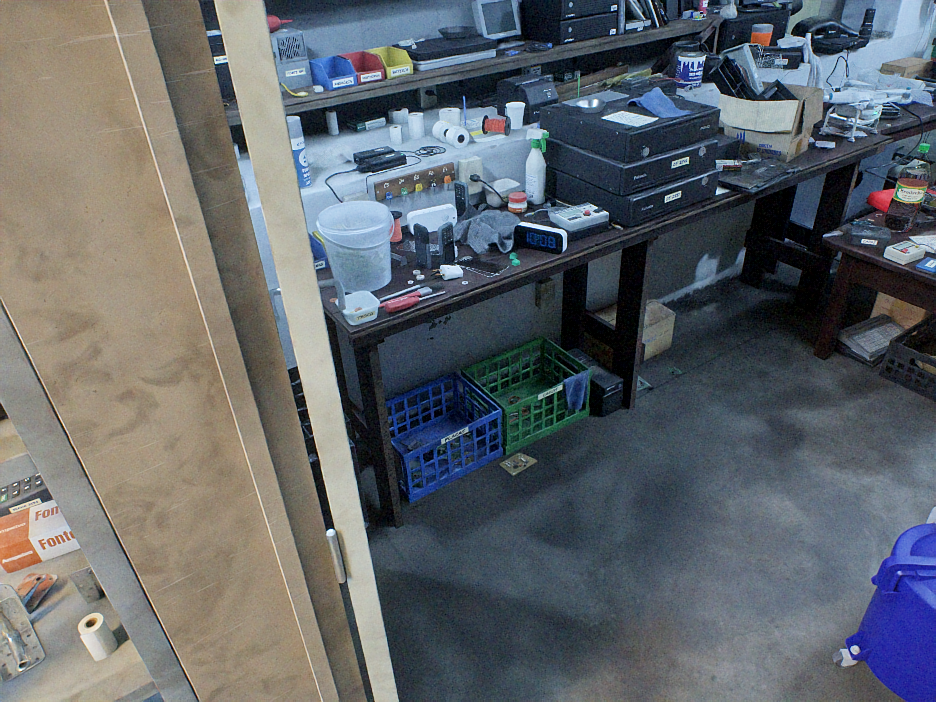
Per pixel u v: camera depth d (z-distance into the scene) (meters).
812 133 2.852
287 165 0.585
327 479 0.785
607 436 2.573
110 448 0.623
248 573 0.786
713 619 1.917
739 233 3.385
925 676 1.579
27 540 1.031
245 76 0.540
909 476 2.327
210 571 0.753
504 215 2.268
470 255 2.061
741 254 3.479
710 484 2.343
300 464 0.755
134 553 0.688
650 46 3.341
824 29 3.354
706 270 3.373
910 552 1.607
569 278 2.733
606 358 2.887
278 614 0.844
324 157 2.290
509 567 2.099
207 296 0.597
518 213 2.309
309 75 2.357
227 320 0.618
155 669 0.878
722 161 2.492
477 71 2.550
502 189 2.420
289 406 0.712
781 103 2.466
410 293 1.883
